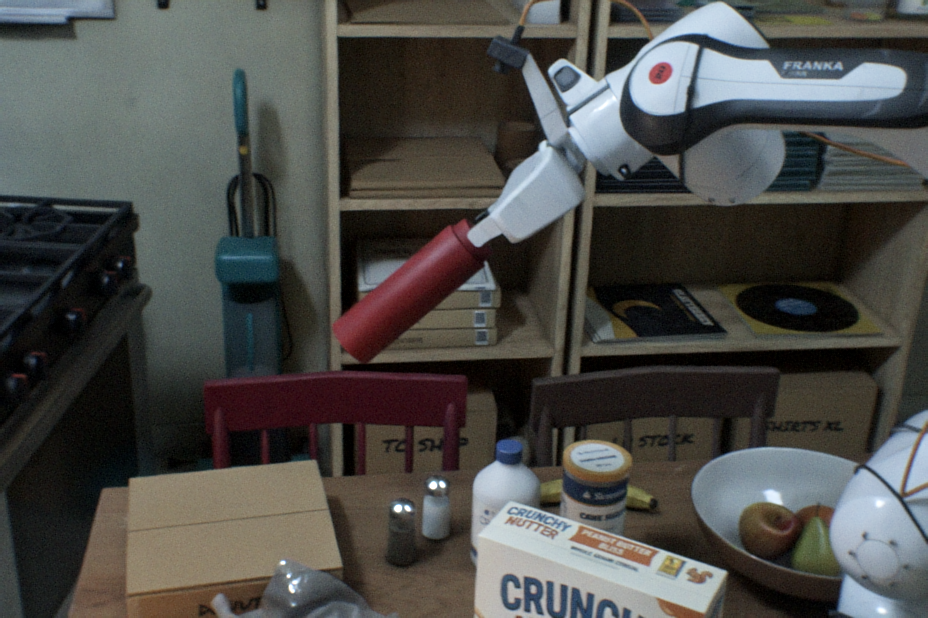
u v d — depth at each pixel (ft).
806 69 2.895
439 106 9.192
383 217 9.507
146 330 9.725
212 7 8.740
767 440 9.535
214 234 9.464
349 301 9.503
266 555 4.431
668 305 9.550
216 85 8.978
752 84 2.943
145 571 4.321
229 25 8.809
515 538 3.275
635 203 8.448
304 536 4.551
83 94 8.873
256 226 9.484
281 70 8.998
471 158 8.724
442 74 9.092
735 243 10.043
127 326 6.917
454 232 3.757
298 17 8.853
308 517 4.670
